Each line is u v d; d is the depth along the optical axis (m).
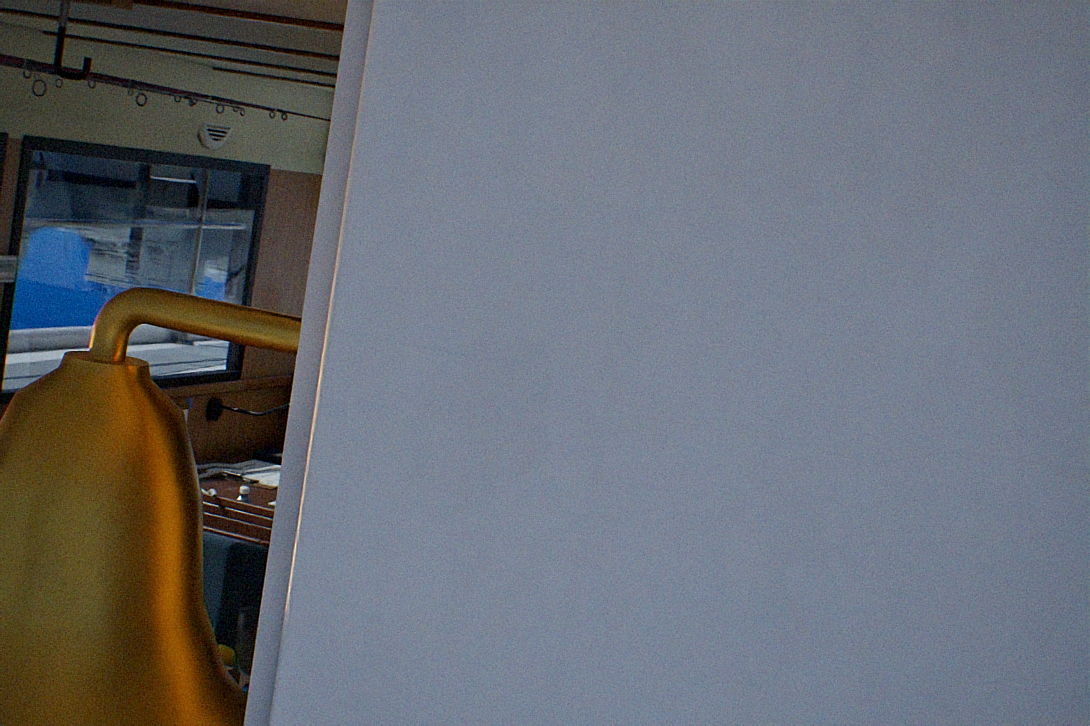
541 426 0.361
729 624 0.348
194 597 0.473
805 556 0.343
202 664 0.471
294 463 0.392
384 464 0.373
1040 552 0.327
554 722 0.362
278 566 0.395
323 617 0.380
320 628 0.380
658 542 0.353
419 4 0.367
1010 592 0.329
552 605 0.361
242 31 2.555
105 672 0.446
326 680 0.380
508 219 0.362
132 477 0.454
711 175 0.346
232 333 0.454
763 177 0.343
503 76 0.361
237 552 4.240
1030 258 0.326
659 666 0.354
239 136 4.831
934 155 0.331
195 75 4.466
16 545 0.448
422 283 0.369
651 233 0.351
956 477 0.332
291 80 4.430
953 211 0.330
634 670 0.356
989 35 0.327
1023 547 0.328
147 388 0.469
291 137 5.079
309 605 0.381
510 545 0.364
